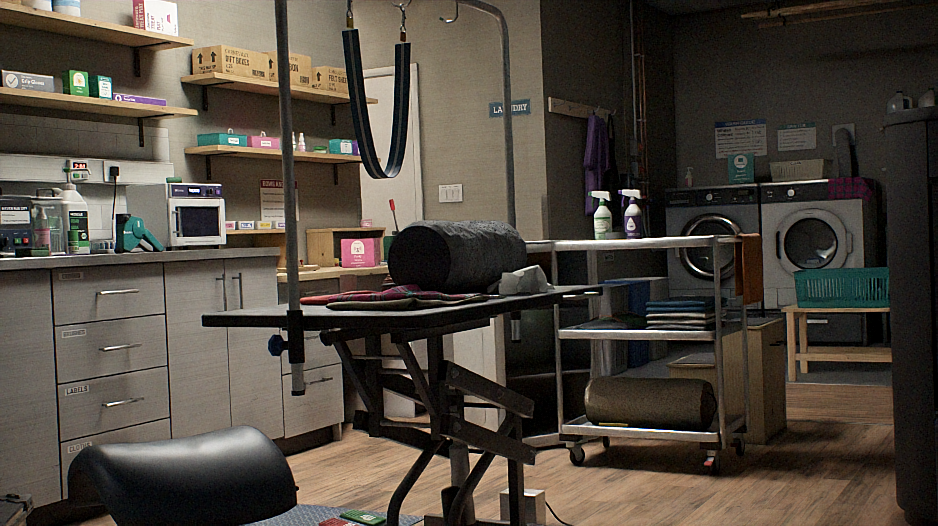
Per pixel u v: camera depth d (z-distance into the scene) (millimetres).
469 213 7170
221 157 5123
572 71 7300
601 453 4459
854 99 8510
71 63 4364
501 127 7030
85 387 3656
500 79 7019
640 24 8499
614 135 7778
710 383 4599
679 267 8465
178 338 4041
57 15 4036
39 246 3662
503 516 3222
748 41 8882
